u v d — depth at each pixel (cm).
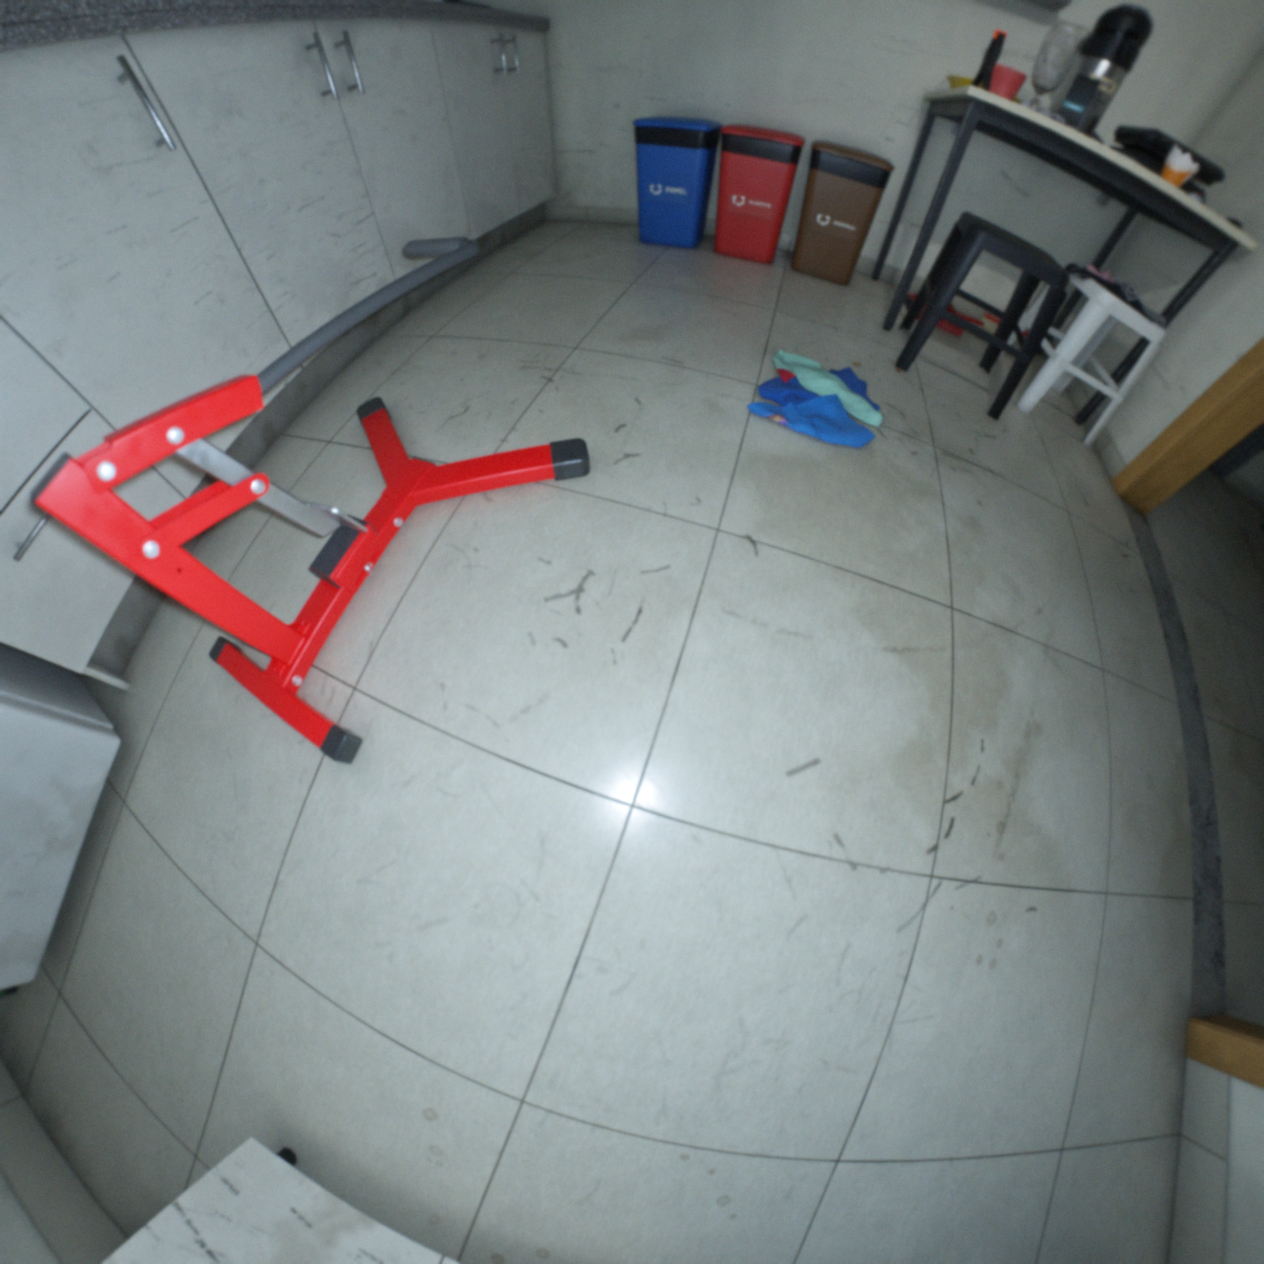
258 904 41.8
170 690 55.1
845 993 40.0
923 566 68.6
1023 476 82.0
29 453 27.9
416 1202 23.7
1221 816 42.2
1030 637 62.6
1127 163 35.6
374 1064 33.6
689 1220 24.6
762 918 45.4
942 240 106.6
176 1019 30.1
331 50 36.4
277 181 46.4
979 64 51.0
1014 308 82.8
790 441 81.0
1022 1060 30.7
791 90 80.2
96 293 28.8
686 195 110.7
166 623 61.2
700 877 48.0
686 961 43.2
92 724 41.5
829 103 80.1
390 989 39.2
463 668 59.6
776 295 113.4
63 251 22.0
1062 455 88.5
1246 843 38.3
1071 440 92.9
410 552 68.2
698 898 46.8
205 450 32.5
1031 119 39.9
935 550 70.3
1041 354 120.7
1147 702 55.6
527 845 49.4
